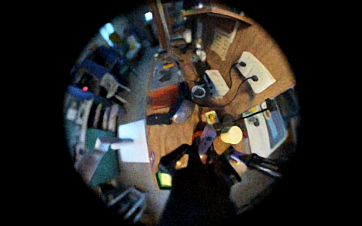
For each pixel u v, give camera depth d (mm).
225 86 340
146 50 2522
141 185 825
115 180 756
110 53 964
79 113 435
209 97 413
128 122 1266
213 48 368
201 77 472
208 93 423
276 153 618
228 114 360
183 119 332
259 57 114
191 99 408
